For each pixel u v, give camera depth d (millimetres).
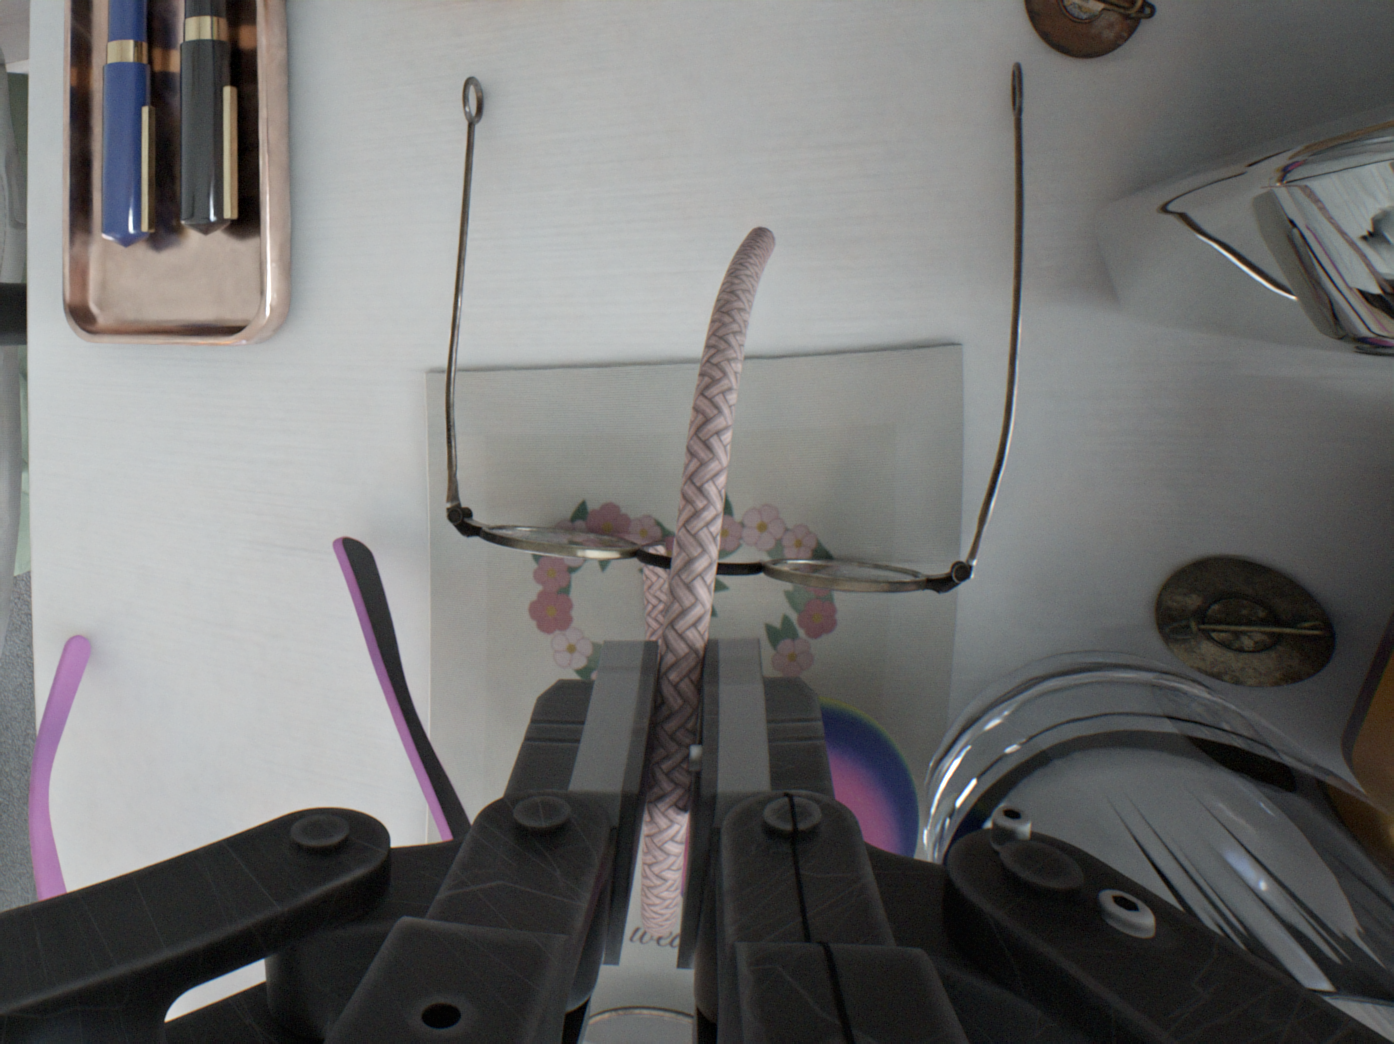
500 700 225
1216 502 140
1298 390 134
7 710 1374
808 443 189
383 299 254
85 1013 63
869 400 182
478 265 240
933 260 178
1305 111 136
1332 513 131
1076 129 160
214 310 281
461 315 242
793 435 192
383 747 244
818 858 63
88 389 310
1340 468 131
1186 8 147
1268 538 135
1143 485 147
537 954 55
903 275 181
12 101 964
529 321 232
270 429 271
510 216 236
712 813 77
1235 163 90
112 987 64
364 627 224
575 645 216
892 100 184
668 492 207
